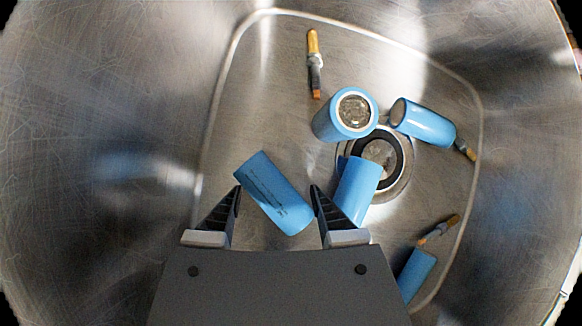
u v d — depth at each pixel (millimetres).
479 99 185
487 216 160
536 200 88
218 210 146
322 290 81
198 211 183
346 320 66
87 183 58
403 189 188
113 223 77
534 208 89
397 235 192
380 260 94
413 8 123
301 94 182
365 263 93
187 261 90
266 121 182
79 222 53
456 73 182
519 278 78
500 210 141
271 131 182
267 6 170
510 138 139
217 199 183
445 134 156
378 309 69
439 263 198
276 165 184
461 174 193
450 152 190
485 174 177
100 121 61
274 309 72
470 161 192
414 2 115
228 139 181
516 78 110
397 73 184
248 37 177
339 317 68
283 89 181
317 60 167
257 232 186
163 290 72
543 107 80
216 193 183
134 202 95
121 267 81
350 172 159
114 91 65
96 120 59
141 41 70
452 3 92
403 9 130
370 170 152
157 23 75
